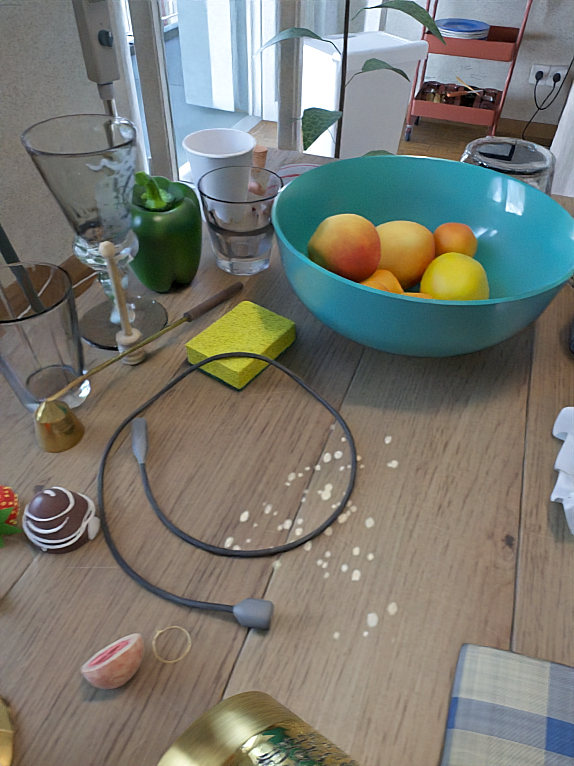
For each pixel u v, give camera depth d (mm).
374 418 427
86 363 465
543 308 402
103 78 1367
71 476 381
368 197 550
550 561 342
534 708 267
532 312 392
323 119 1340
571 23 2614
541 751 253
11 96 1468
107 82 1383
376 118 2136
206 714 215
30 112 1541
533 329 515
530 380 463
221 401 436
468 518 364
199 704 280
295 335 498
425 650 302
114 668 271
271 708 222
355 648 302
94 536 347
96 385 446
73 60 1643
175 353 477
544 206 477
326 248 464
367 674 293
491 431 420
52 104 1610
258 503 368
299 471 388
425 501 372
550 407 440
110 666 270
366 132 2155
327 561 339
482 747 258
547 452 406
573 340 477
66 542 333
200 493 373
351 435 408
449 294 461
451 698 285
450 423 425
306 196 508
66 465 387
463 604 321
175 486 377
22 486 374
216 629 308
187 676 290
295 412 429
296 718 223
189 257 513
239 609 305
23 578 327
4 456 392
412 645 304
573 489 372
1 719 269
